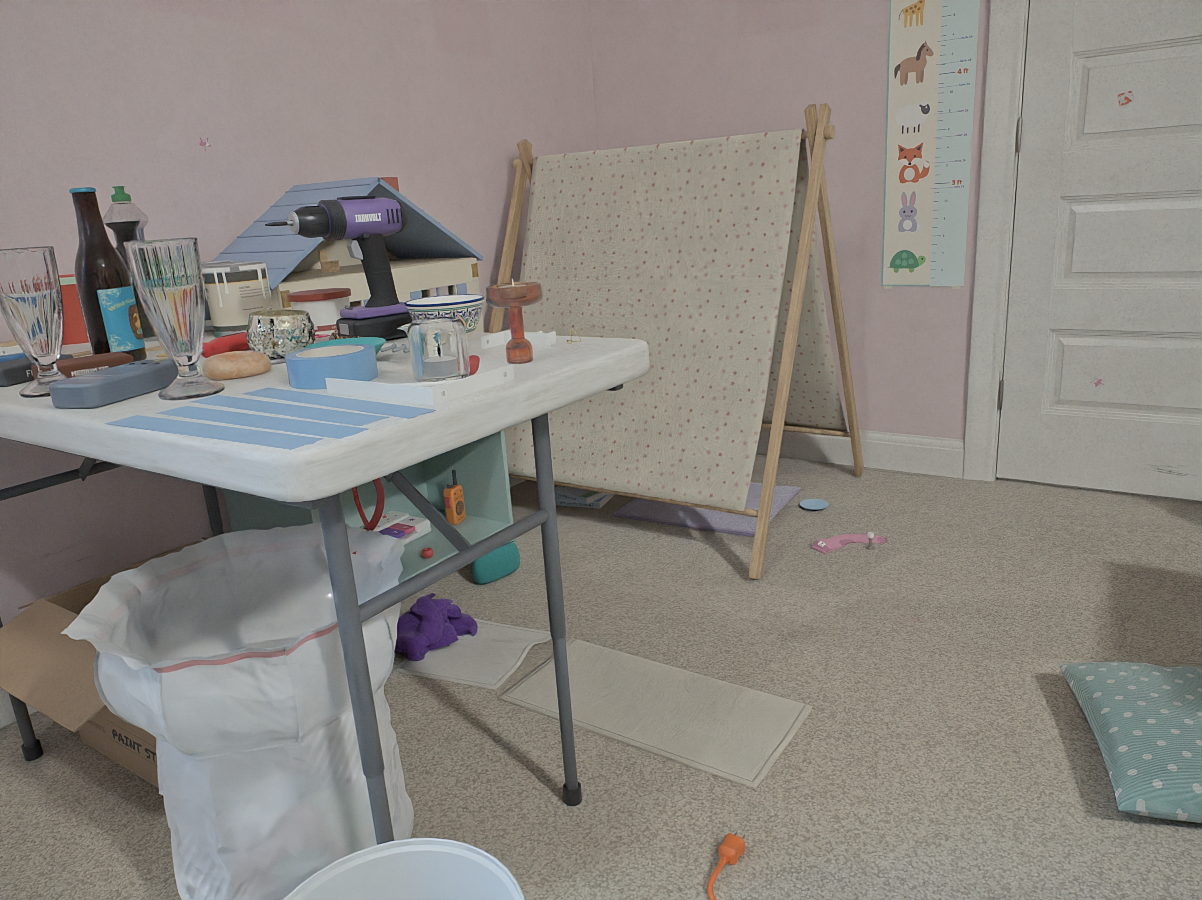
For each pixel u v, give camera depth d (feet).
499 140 8.917
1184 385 7.663
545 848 4.195
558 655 4.236
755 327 7.258
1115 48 7.289
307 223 4.061
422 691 5.638
